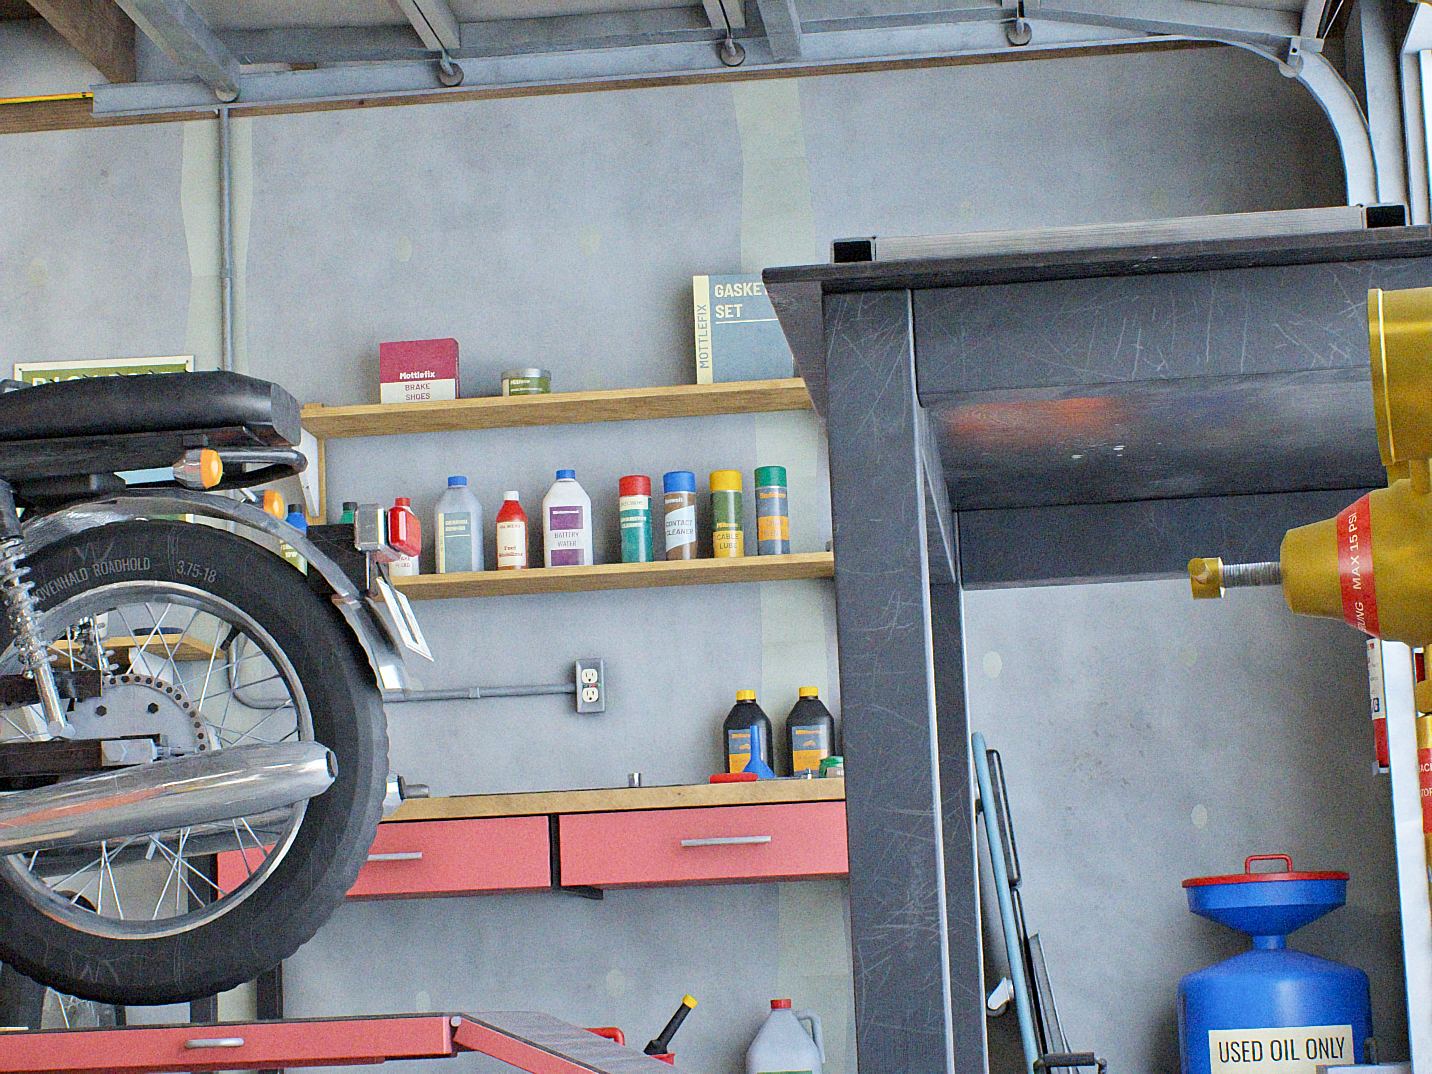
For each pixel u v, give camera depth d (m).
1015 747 6.493
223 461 4.176
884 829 1.691
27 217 6.898
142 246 6.859
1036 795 6.474
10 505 4.140
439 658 6.652
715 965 6.493
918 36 5.842
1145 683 6.484
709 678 6.583
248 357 6.796
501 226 6.779
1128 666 6.493
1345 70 6.631
